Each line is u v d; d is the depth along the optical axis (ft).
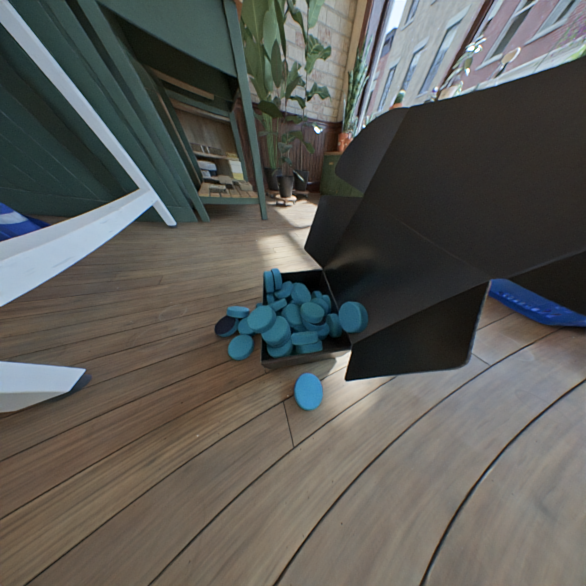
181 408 1.085
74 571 0.782
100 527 0.830
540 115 0.469
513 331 1.832
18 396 1.004
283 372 1.282
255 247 3.126
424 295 0.643
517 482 1.010
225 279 2.225
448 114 0.642
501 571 0.834
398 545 0.814
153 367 1.273
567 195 0.417
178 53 3.636
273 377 1.248
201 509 0.831
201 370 1.263
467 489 0.953
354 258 1.115
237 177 5.727
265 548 0.776
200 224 3.910
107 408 1.099
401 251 0.754
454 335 0.426
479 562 0.833
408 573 0.784
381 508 0.862
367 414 1.113
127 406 1.101
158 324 1.577
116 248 2.646
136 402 1.114
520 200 0.463
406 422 1.106
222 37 2.724
